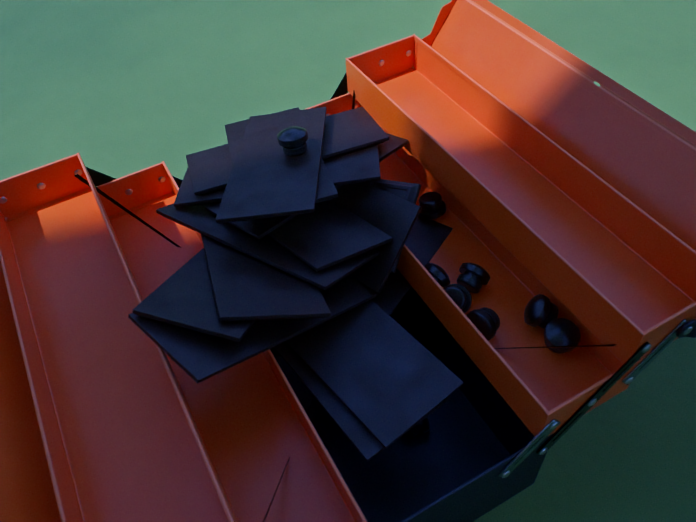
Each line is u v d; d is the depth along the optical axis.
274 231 0.490
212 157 0.562
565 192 0.518
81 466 0.388
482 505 0.458
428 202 0.547
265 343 0.410
